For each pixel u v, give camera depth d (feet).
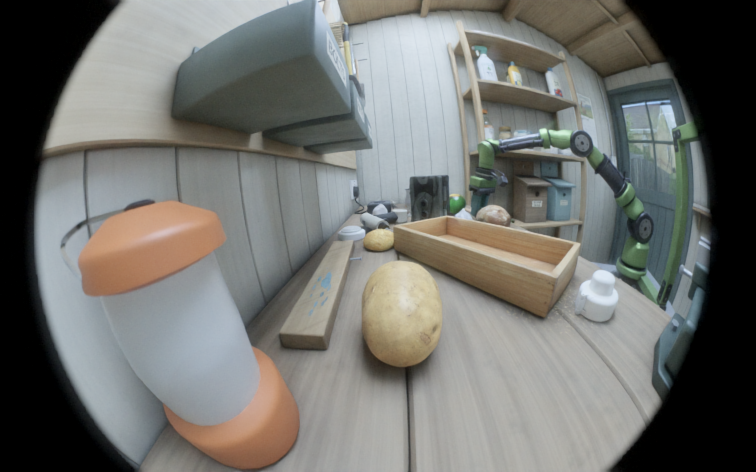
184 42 0.257
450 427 0.283
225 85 0.302
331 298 0.752
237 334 0.247
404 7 2.623
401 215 2.187
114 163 0.191
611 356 0.236
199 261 0.207
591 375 0.235
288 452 0.230
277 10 0.251
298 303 0.722
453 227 1.486
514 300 0.640
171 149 0.376
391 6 2.561
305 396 0.393
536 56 2.260
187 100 0.309
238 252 0.702
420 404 0.360
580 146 1.110
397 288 0.504
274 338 0.610
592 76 2.418
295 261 1.202
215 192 0.585
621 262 0.970
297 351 0.556
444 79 3.192
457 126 3.402
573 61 2.458
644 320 0.226
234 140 0.621
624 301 0.387
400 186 3.757
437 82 3.223
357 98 0.827
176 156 0.403
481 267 0.778
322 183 1.794
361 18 2.833
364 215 2.115
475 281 0.815
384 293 0.503
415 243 1.172
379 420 0.329
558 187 2.776
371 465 0.217
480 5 2.383
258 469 0.166
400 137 3.548
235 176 0.692
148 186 0.312
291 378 0.448
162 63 0.221
